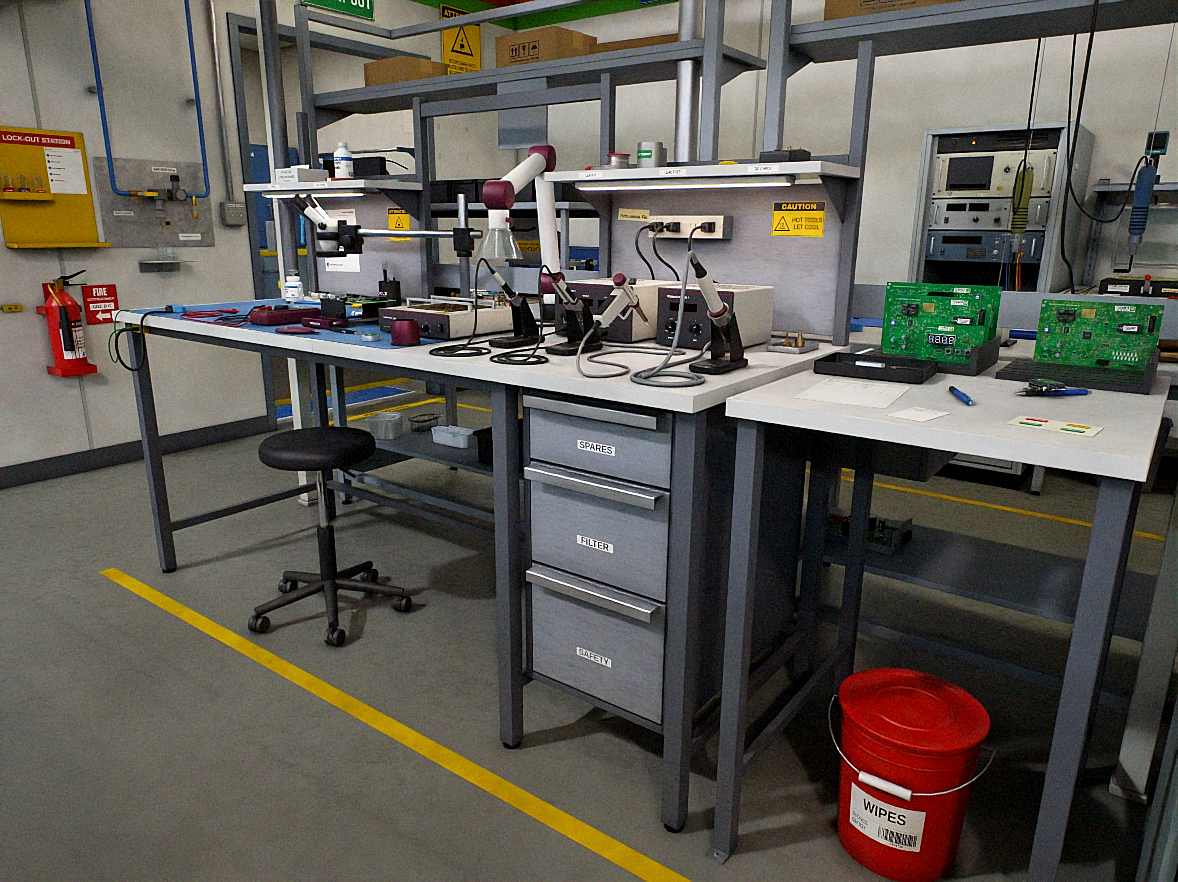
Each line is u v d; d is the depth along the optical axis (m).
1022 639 2.381
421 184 2.613
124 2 3.716
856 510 1.922
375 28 3.205
